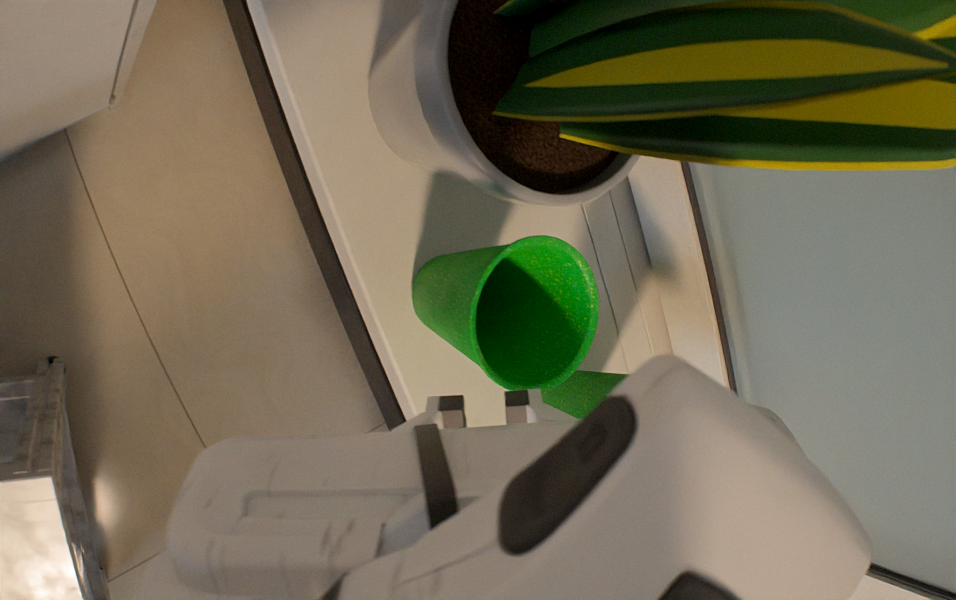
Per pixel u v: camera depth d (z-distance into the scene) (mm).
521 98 313
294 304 1099
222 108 994
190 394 1015
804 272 445
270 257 1068
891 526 462
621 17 277
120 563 960
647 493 105
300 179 998
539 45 326
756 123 255
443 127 318
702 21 231
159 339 979
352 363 1167
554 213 506
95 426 929
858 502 484
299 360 1113
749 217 465
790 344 483
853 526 117
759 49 201
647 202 530
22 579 463
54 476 495
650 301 571
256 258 1055
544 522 108
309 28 390
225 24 975
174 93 947
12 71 381
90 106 742
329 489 201
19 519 462
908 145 203
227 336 1041
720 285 518
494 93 328
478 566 112
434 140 333
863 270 404
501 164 338
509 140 337
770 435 113
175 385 1000
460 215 464
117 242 927
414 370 458
